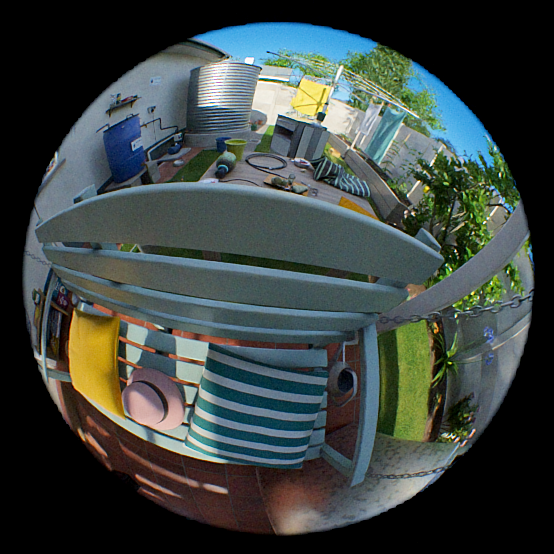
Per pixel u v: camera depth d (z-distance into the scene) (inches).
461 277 12.20
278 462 9.89
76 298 24.02
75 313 10.53
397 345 44.08
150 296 9.72
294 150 52.83
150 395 10.48
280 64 167.27
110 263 6.58
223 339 35.62
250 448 10.45
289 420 12.83
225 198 4.67
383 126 42.32
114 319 13.82
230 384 13.73
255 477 17.64
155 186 4.07
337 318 12.24
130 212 4.39
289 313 11.63
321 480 10.38
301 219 5.39
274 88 108.81
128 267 7.01
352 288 8.86
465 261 23.54
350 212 5.29
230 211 5.08
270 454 10.40
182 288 8.69
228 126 78.76
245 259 47.18
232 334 14.87
